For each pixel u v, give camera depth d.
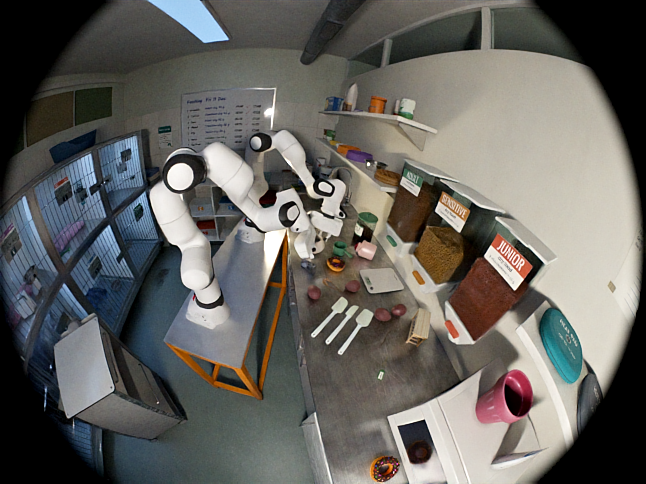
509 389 0.257
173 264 2.048
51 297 0.361
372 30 0.895
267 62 1.614
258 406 1.080
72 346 0.326
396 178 0.930
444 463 0.193
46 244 0.359
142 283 1.697
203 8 0.455
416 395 0.546
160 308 1.535
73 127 0.605
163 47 0.846
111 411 0.300
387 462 0.319
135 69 1.055
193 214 2.142
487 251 0.397
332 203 0.994
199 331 0.722
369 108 1.044
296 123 2.160
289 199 0.739
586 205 0.168
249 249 1.227
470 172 0.608
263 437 0.886
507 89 0.330
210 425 0.857
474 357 0.544
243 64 1.564
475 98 0.485
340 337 0.751
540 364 0.166
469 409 0.287
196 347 0.658
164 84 1.396
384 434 0.429
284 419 1.031
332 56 1.684
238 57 1.490
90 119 0.802
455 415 0.283
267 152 2.312
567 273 0.239
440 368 0.636
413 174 0.692
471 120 0.542
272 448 0.827
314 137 2.311
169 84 1.423
